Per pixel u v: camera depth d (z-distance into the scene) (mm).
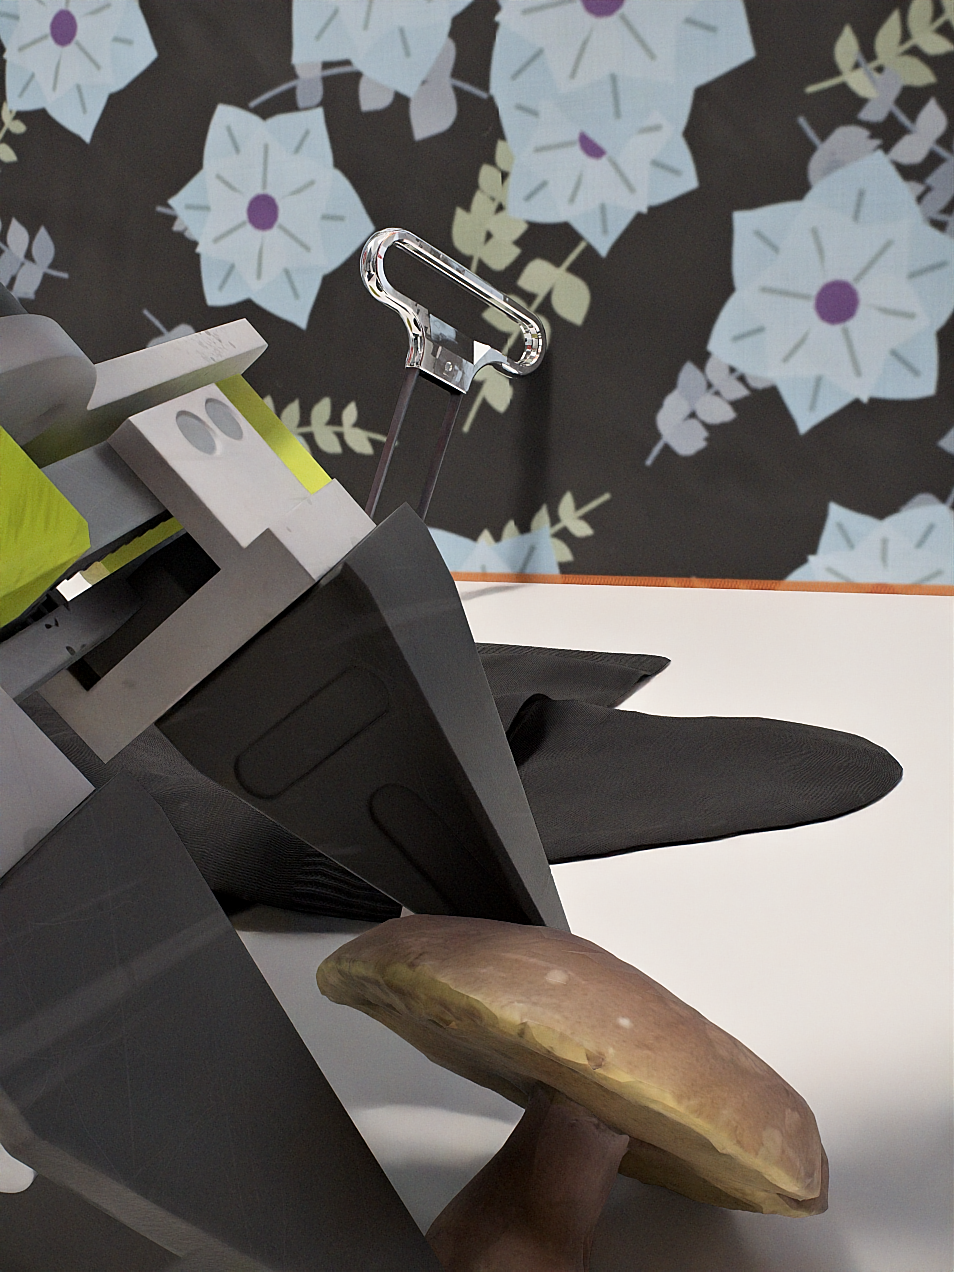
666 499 502
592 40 472
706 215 471
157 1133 76
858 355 462
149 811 87
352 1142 95
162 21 539
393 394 538
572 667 362
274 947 207
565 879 229
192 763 147
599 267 491
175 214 559
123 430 133
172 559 140
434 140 505
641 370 494
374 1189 95
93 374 123
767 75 451
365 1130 155
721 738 294
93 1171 71
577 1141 117
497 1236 110
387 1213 95
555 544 525
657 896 220
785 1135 100
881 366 459
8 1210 82
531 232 498
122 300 580
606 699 338
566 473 516
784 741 287
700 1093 97
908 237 446
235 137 539
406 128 508
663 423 496
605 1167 119
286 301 547
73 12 555
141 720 146
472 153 500
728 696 345
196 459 138
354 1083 166
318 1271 85
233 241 550
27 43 568
